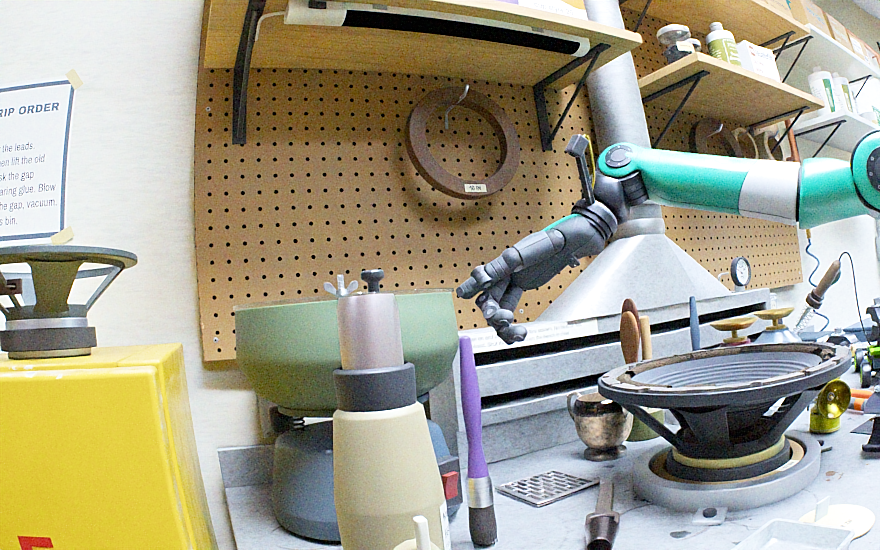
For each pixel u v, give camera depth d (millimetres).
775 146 1262
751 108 1184
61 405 282
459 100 890
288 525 538
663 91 1065
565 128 1049
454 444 782
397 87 912
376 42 789
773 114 1227
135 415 304
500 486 657
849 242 1627
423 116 853
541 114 1023
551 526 521
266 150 811
